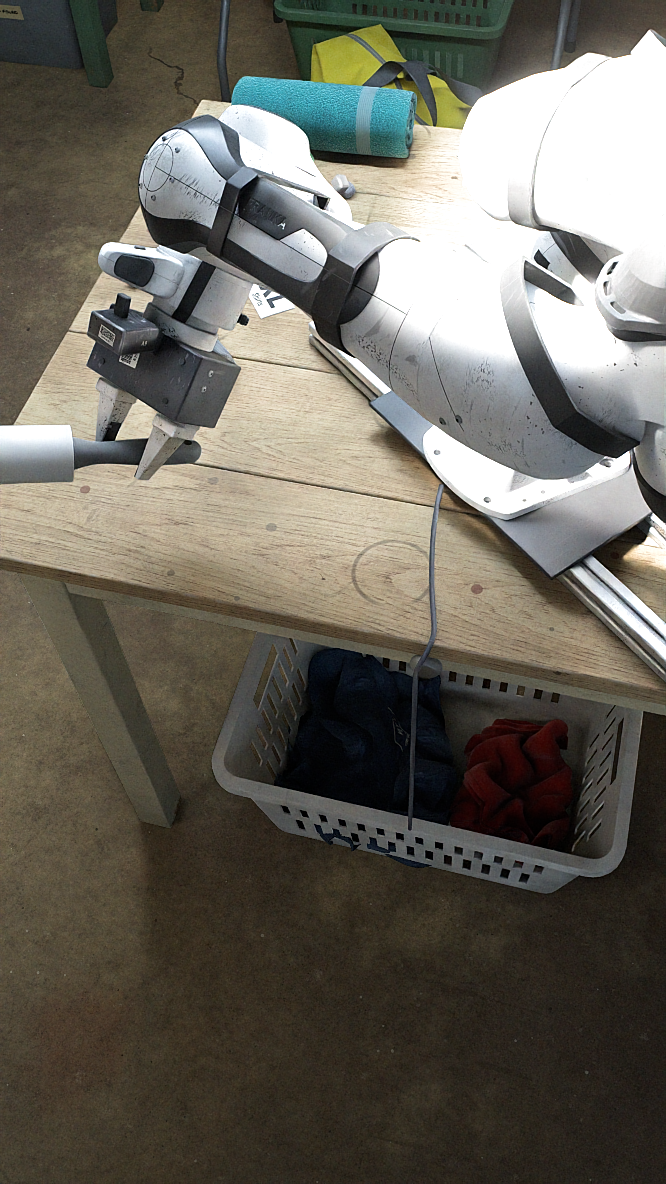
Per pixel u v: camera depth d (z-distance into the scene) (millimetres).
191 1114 1567
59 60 3134
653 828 1783
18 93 3090
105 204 2782
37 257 2673
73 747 1909
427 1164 1519
